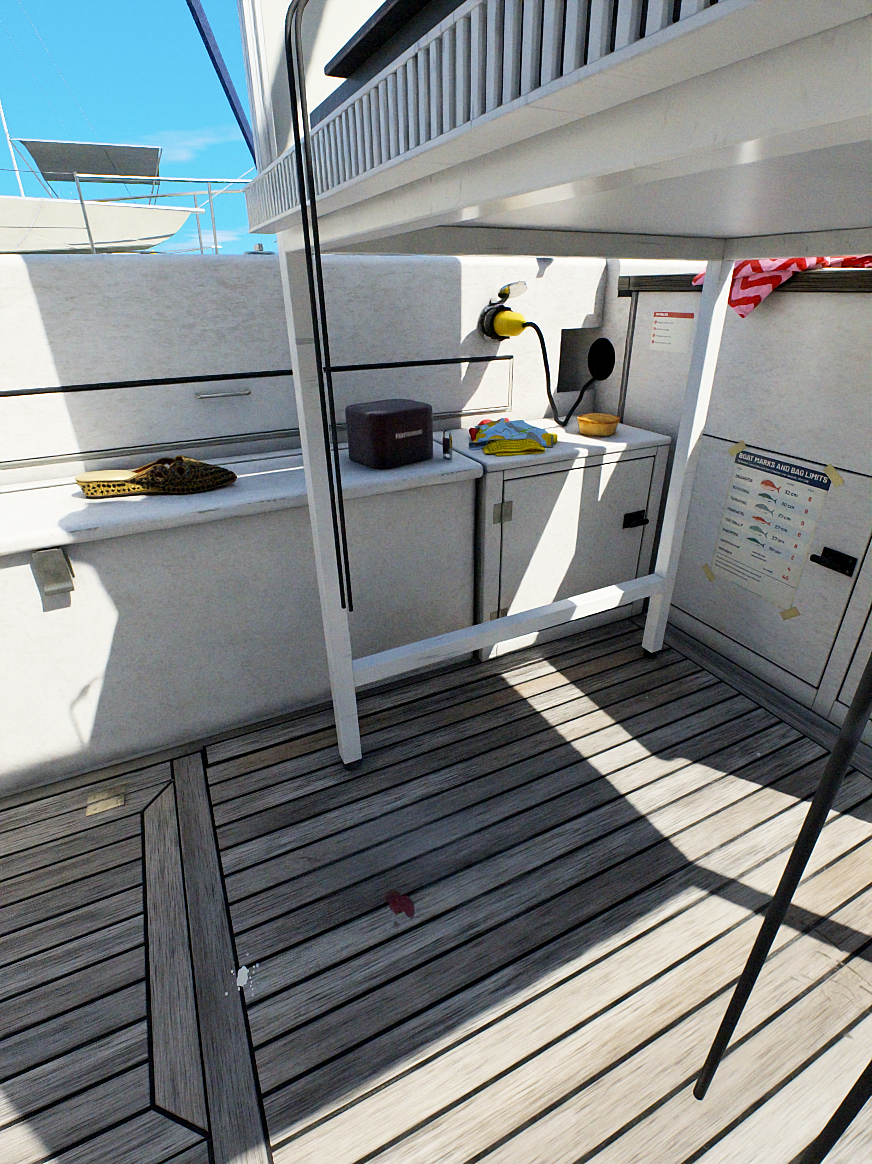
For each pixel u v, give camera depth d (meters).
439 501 1.152
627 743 1.108
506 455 1.188
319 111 0.491
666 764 1.058
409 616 1.235
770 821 0.940
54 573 0.875
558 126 0.233
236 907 0.819
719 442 1.255
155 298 1.050
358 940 0.776
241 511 0.961
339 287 1.182
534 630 1.129
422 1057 0.654
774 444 1.140
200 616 1.027
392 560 1.159
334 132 0.370
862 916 0.793
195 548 0.975
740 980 0.166
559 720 1.170
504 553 1.251
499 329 1.306
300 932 0.786
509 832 0.930
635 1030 0.675
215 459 1.193
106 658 0.983
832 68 0.154
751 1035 0.668
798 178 0.432
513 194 0.287
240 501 0.958
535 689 1.262
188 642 1.037
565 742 1.113
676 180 0.441
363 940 0.776
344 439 1.317
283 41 0.626
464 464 1.135
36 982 0.728
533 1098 0.619
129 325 1.049
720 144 0.188
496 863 0.879
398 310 1.254
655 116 0.206
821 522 1.088
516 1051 0.658
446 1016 0.692
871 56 0.146
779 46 0.165
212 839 0.923
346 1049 0.662
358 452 1.132
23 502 0.963
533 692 1.252
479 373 1.399
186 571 0.984
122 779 1.039
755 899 0.820
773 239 0.894
